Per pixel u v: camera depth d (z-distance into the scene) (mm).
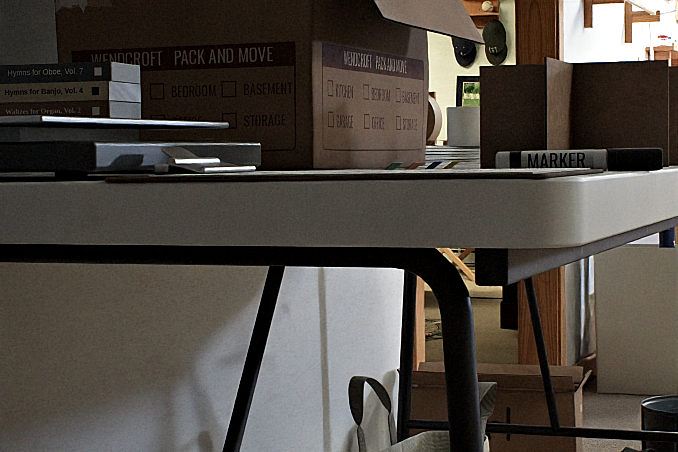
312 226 1019
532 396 2947
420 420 2777
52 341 1847
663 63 1551
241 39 1549
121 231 1071
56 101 1308
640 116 1562
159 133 1588
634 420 4248
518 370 3052
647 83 1558
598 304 4711
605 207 1061
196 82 1569
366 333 2932
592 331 5078
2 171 1134
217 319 2293
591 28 5043
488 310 7275
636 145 1566
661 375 4657
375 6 1498
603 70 1574
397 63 1774
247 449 2400
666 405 2996
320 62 1543
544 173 977
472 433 1124
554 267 1177
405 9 1597
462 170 1114
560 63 1526
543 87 1597
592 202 1016
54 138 1237
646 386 4676
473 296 7933
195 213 1050
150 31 1585
